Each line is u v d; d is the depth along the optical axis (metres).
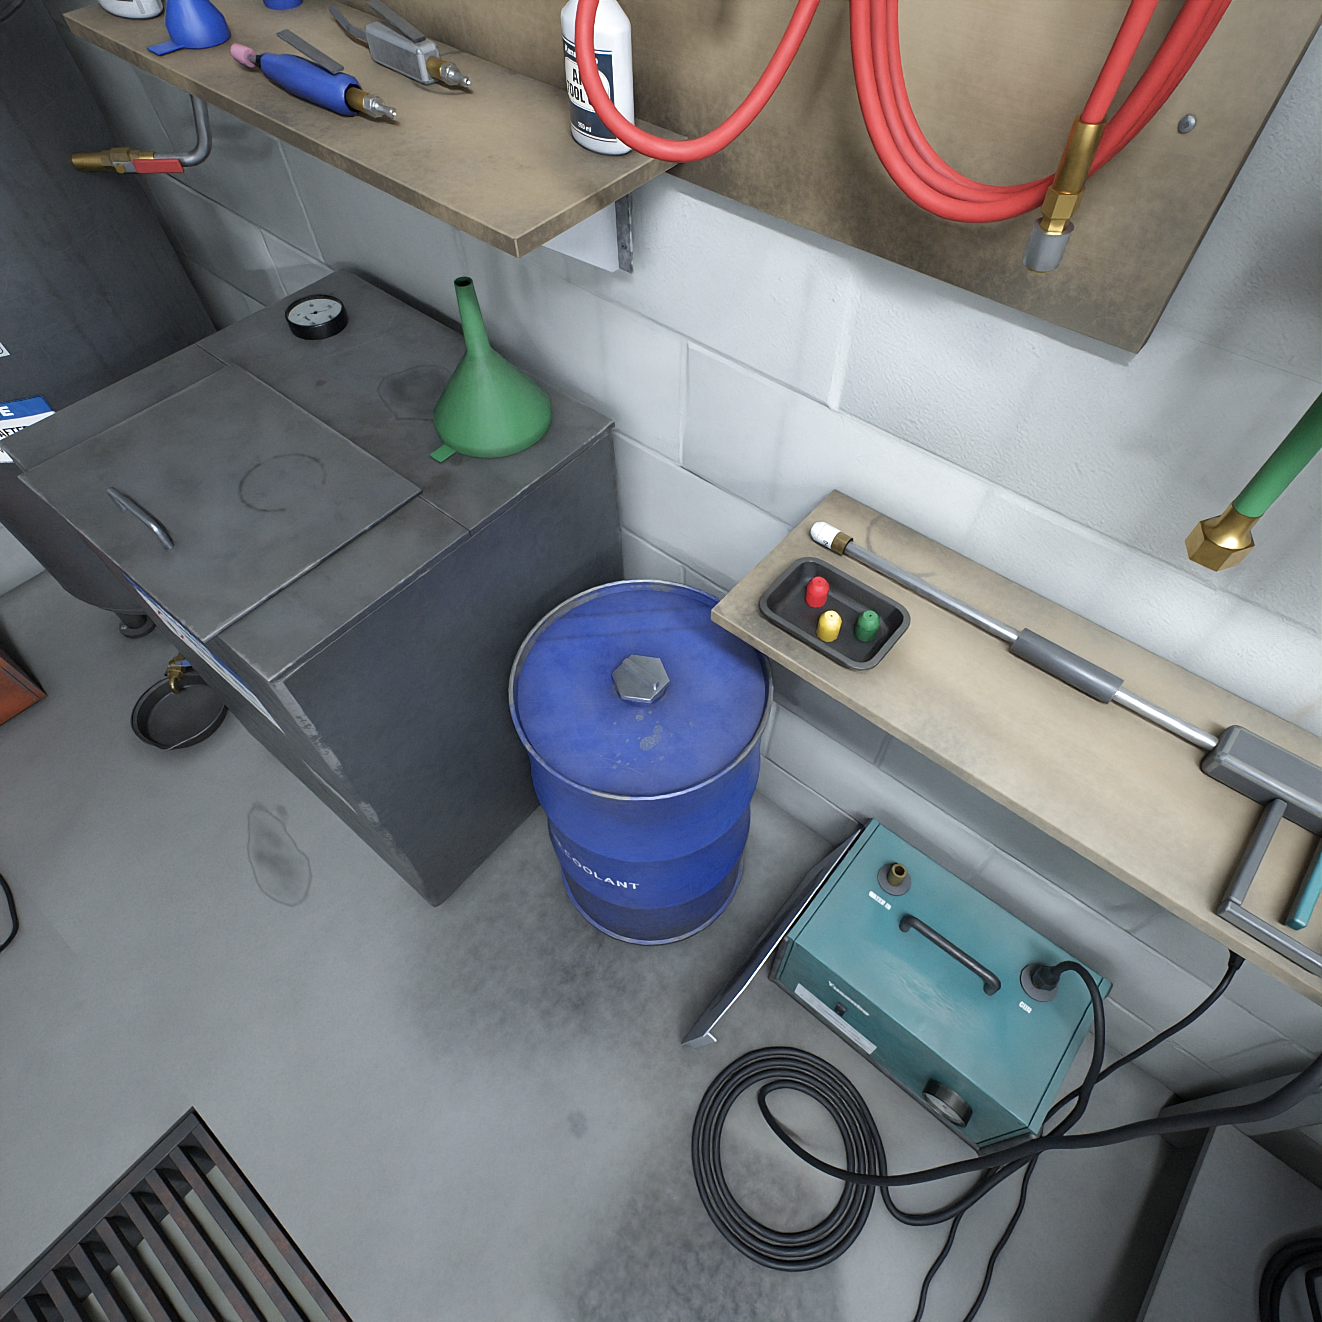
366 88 0.853
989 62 0.592
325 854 1.631
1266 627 0.748
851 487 0.966
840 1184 1.309
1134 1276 1.245
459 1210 1.295
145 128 1.577
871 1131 1.341
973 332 0.746
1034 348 0.719
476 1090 1.389
